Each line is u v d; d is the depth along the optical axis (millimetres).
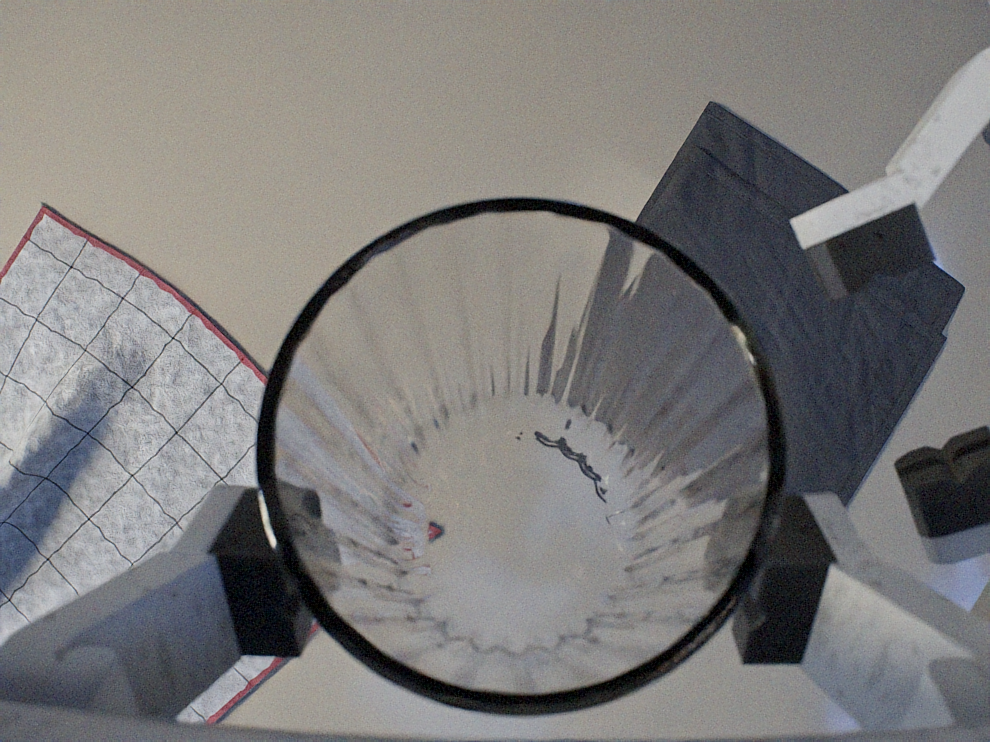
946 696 64
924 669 74
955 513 107
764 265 462
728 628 468
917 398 473
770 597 87
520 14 457
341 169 453
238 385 448
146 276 445
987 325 475
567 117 460
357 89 453
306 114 451
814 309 464
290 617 90
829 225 107
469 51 456
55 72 443
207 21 448
